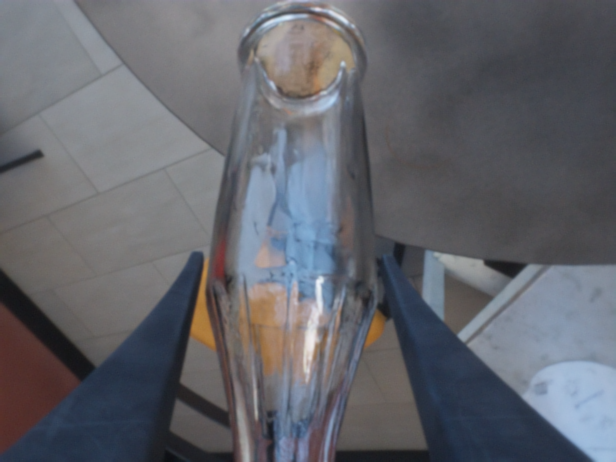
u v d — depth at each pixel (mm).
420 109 369
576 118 343
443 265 1162
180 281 132
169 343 110
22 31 1266
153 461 90
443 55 341
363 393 1814
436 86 355
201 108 420
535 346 728
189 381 2102
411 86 360
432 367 108
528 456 89
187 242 1578
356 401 1856
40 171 1561
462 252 437
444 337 117
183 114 429
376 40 347
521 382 782
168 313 120
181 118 432
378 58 354
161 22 383
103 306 1932
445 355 112
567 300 662
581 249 404
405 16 333
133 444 87
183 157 1371
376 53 352
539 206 390
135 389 98
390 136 388
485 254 432
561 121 347
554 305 673
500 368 776
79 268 1821
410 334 119
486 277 1158
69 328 2103
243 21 365
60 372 2086
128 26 393
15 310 1972
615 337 678
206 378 2050
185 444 1006
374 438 1977
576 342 702
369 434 1969
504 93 345
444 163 390
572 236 399
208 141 439
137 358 106
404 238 445
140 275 1750
